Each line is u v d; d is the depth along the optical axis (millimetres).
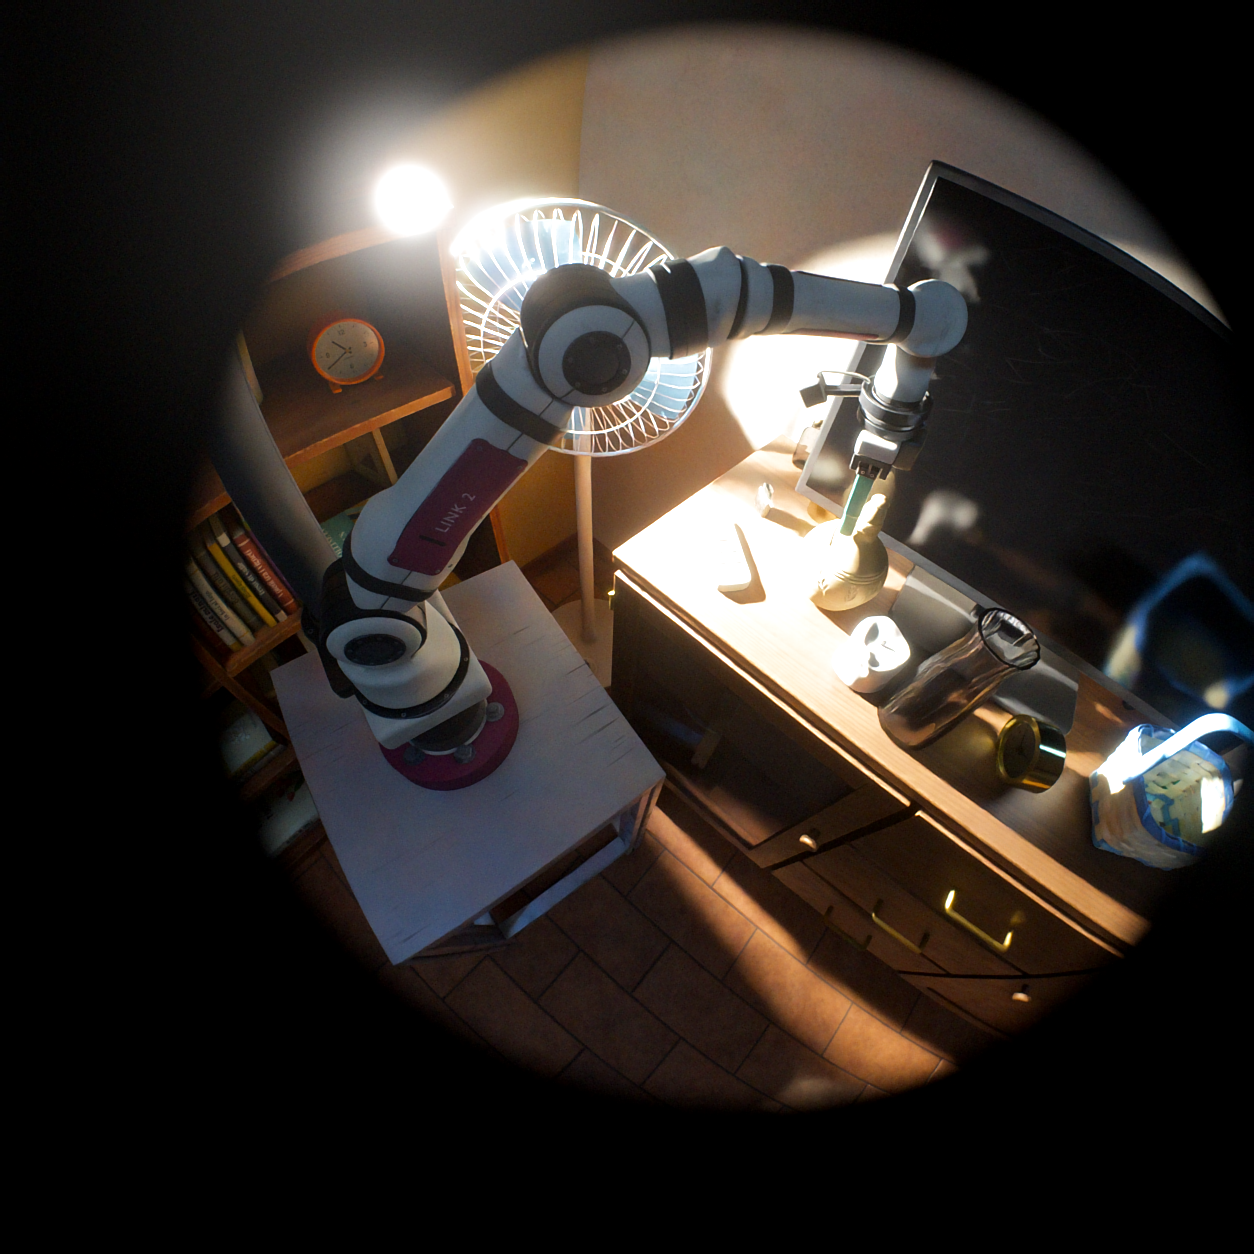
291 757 769
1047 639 615
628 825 856
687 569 660
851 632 652
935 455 561
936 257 438
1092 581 534
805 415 886
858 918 878
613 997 955
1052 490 505
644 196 817
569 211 906
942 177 393
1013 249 397
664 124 713
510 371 270
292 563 379
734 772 1165
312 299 610
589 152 823
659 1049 904
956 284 443
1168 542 459
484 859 524
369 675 394
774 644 614
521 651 697
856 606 683
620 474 1354
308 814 926
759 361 880
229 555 513
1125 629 541
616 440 1277
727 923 1102
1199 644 492
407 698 422
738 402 963
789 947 1092
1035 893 504
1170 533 453
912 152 553
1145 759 467
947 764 559
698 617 615
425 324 607
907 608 680
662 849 1180
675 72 646
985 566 607
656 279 269
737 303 285
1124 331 382
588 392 281
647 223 847
